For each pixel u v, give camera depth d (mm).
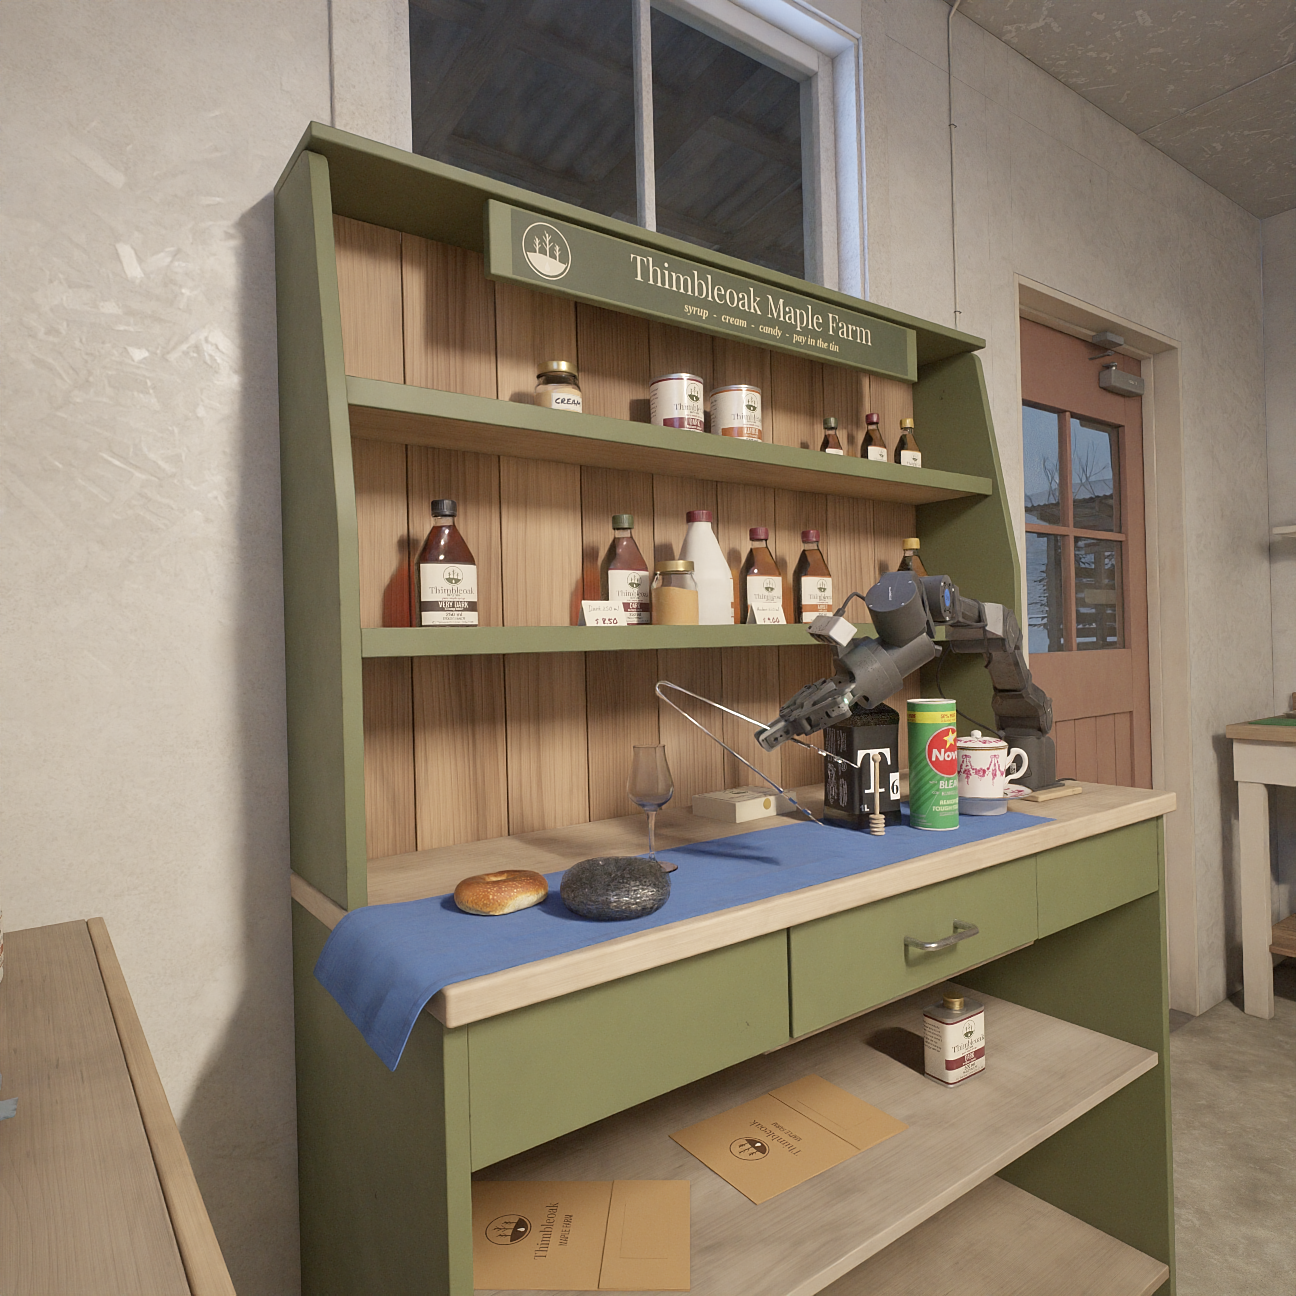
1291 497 2974
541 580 1294
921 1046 1505
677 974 850
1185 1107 2127
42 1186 445
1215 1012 2651
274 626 1086
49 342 953
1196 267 2713
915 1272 1454
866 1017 1626
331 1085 961
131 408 998
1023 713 1444
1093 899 1328
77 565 965
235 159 1069
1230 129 2478
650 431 1198
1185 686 2629
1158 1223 1467
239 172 1071
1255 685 2934
